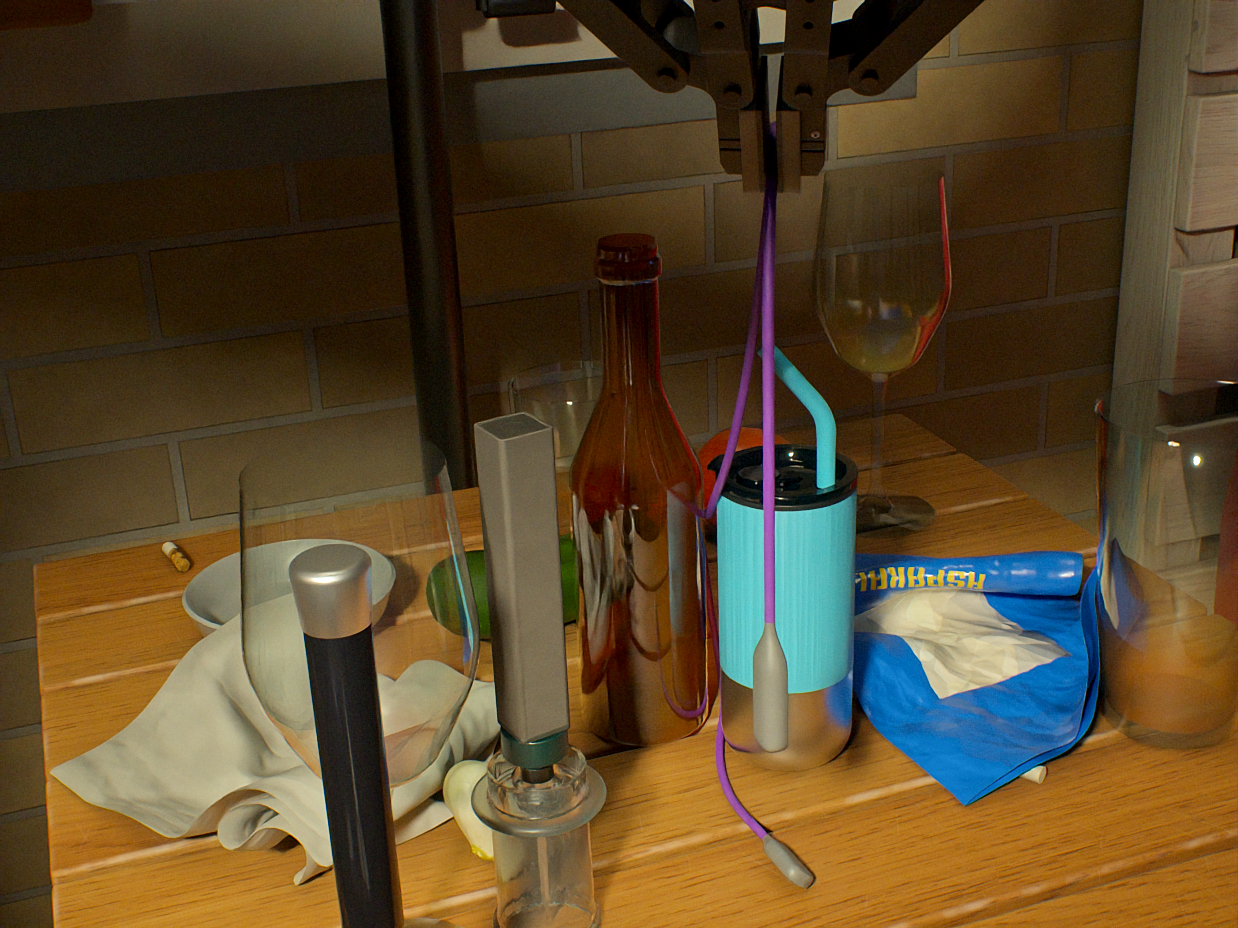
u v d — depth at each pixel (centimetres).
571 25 118.2
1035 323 146.9
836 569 67.1
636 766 71.7
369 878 45.2
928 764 70.4
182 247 118.0
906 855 64.9
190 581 84.2
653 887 63.6
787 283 136.5
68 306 116.6
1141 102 140.8
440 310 112.4
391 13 104.9
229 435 124.2
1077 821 66.6
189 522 125.5
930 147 136.8
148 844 67.6
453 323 113.4
